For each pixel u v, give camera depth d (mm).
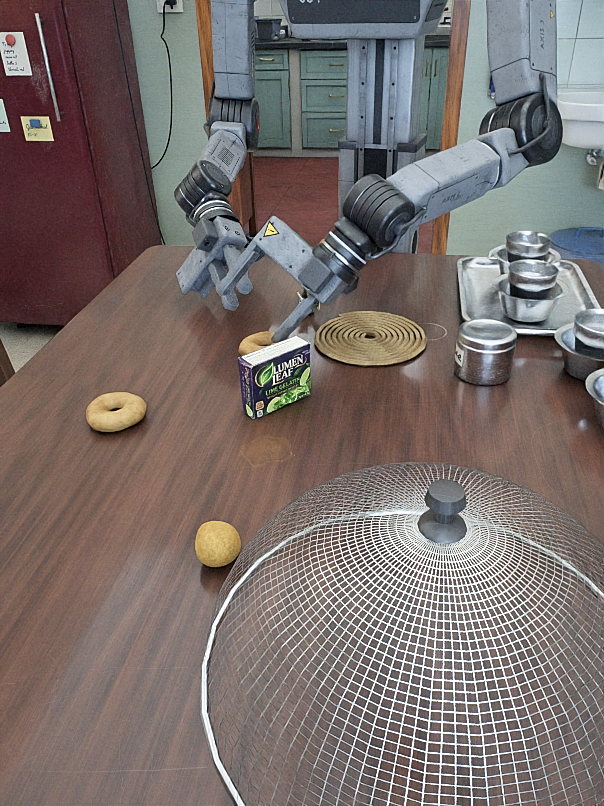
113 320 1003
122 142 2481
